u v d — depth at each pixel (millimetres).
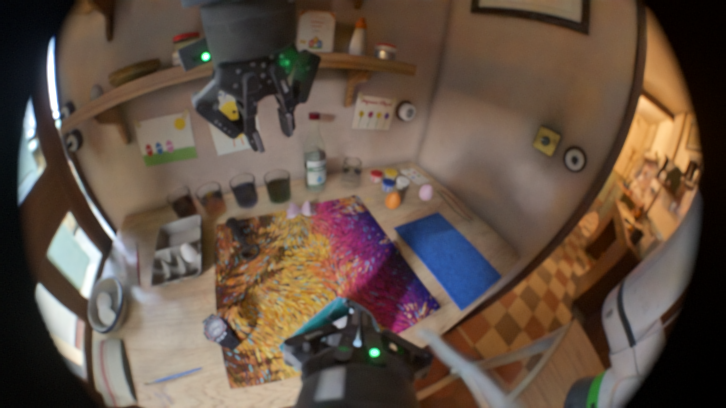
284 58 146
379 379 71
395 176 792
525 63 379
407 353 128
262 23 89
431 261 468
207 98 123
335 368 80
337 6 405
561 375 145
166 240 385
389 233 541
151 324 204
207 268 365
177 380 142
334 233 518
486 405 430
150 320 209
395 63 426
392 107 702
